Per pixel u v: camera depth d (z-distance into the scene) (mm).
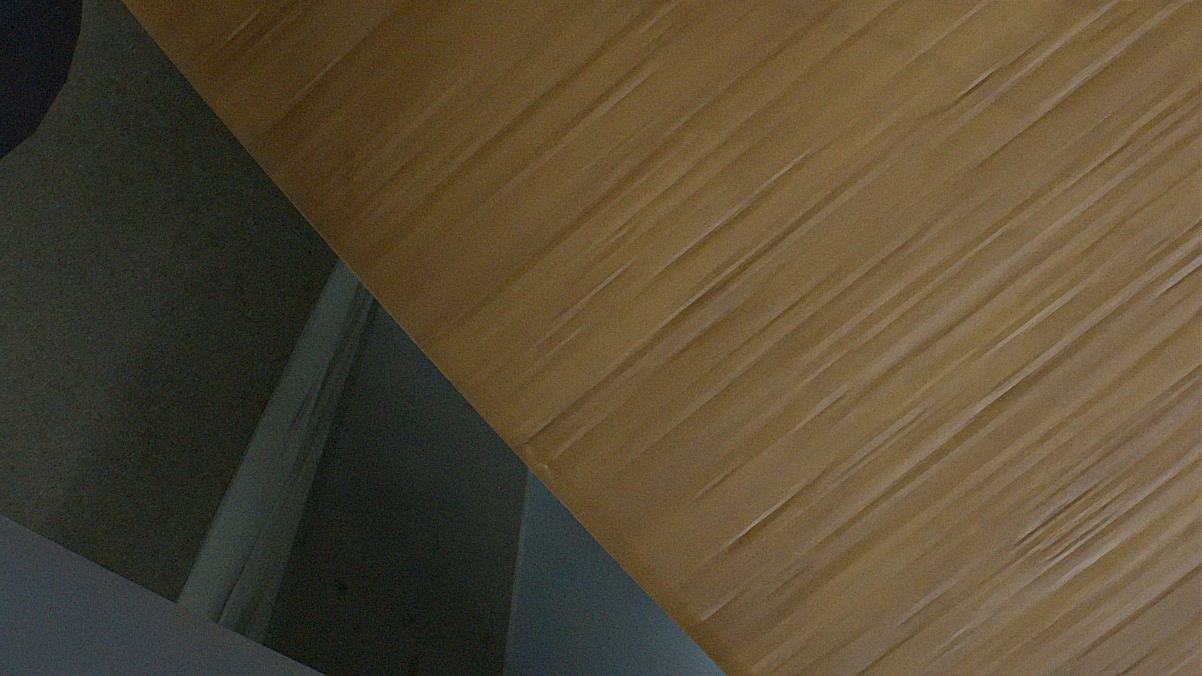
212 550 808
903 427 180
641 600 722
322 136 166
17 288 904
